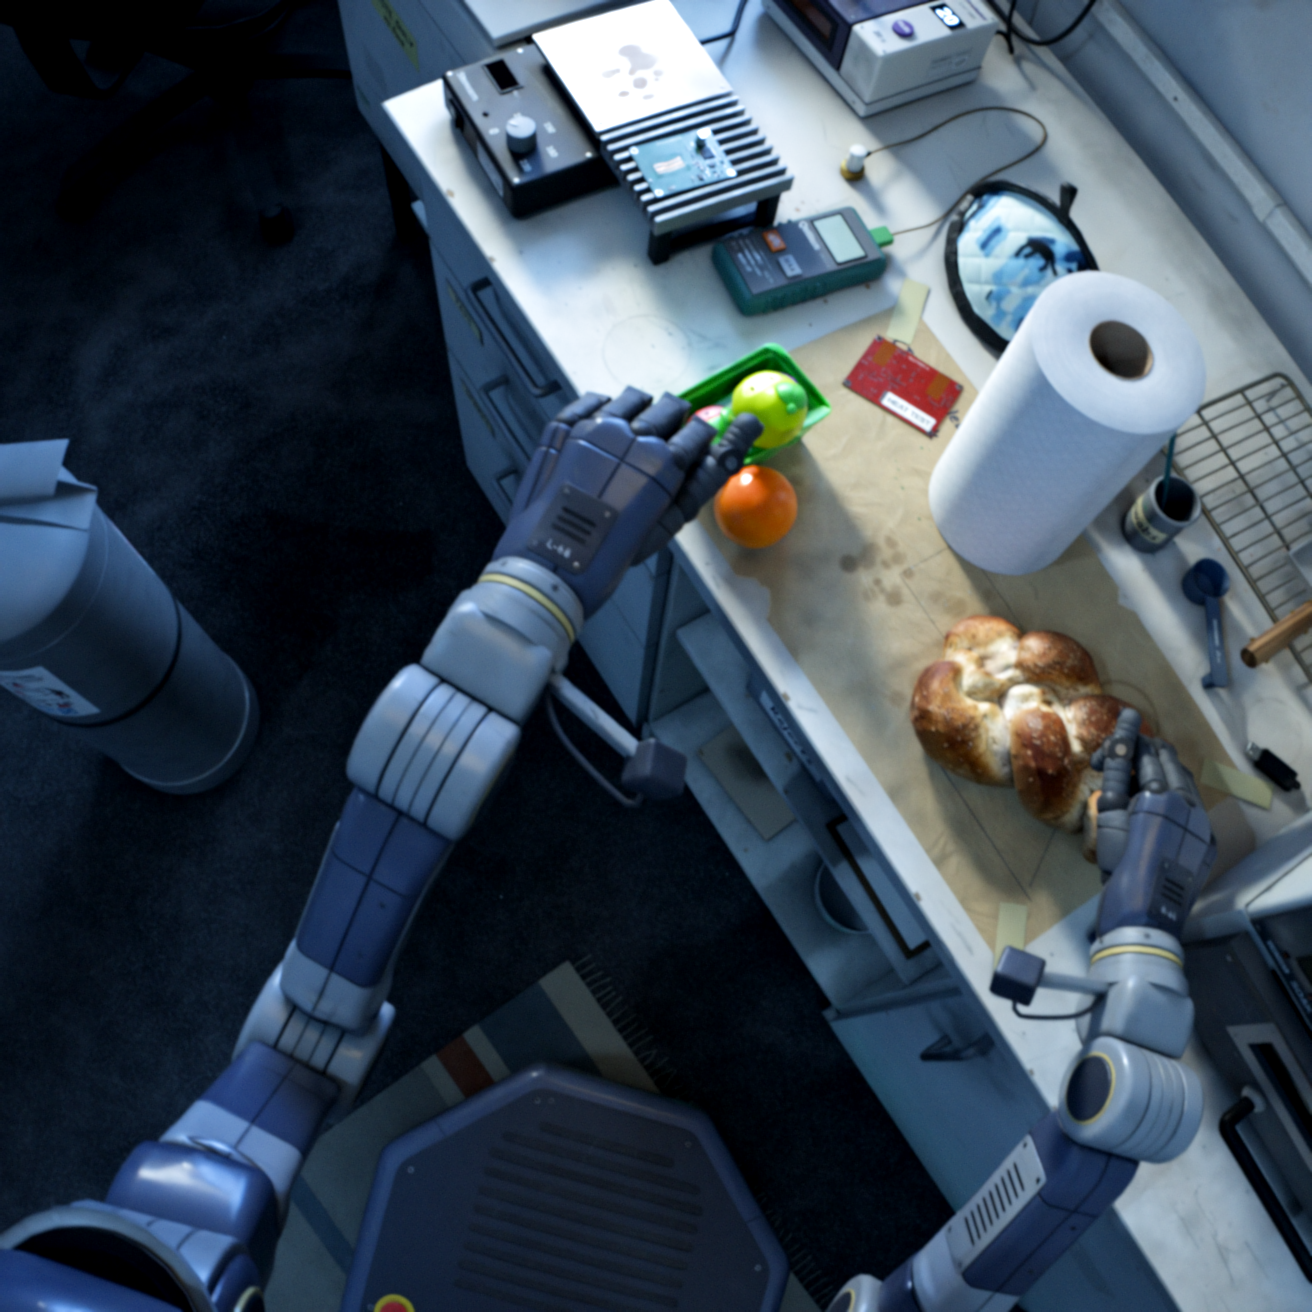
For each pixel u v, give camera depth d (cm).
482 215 81.5
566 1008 153.0
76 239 142.8
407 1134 124.5
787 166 81.4
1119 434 67.4
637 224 84.7
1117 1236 98.5
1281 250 94.3
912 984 119.0
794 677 84.4
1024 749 81.2
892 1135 162.8
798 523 85.5
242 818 144.4
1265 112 85.5
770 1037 159.9
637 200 79.4
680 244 83.9
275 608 147.7
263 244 150.5
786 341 86.8
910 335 89.4
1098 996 69.3
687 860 159.2
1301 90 81.2
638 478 55.5
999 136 94.2
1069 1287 124.2
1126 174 97.2
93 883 138.4
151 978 139.5
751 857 150.2
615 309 83.6
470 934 151.0
